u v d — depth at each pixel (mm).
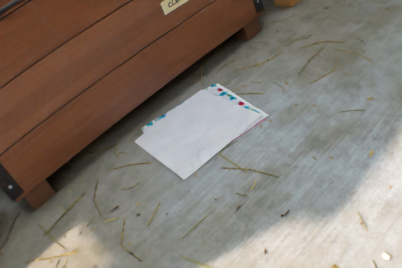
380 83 714
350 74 769
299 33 974
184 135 799
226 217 603
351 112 682
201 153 737
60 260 651
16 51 658
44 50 692
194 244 584
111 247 636
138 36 811
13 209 820
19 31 650
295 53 905
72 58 733
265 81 856
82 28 726
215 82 927
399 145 583
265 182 630
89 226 694
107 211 709
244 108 798
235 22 972
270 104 786
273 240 540
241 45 1030
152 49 843
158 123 867
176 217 640
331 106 715
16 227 766
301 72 834
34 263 666
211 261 549
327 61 833
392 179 540
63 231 707
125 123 928
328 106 718
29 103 704
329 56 846
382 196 525
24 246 711
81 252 650
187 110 866
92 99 788
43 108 725
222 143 738
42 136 741
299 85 801
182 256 569
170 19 848
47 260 661
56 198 795
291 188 601
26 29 657
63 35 706
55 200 791
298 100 764
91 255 636
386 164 565
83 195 771
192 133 795
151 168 762
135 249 615
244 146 716
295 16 1059
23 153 724
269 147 690
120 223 673
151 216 661
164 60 872
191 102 884
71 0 694
